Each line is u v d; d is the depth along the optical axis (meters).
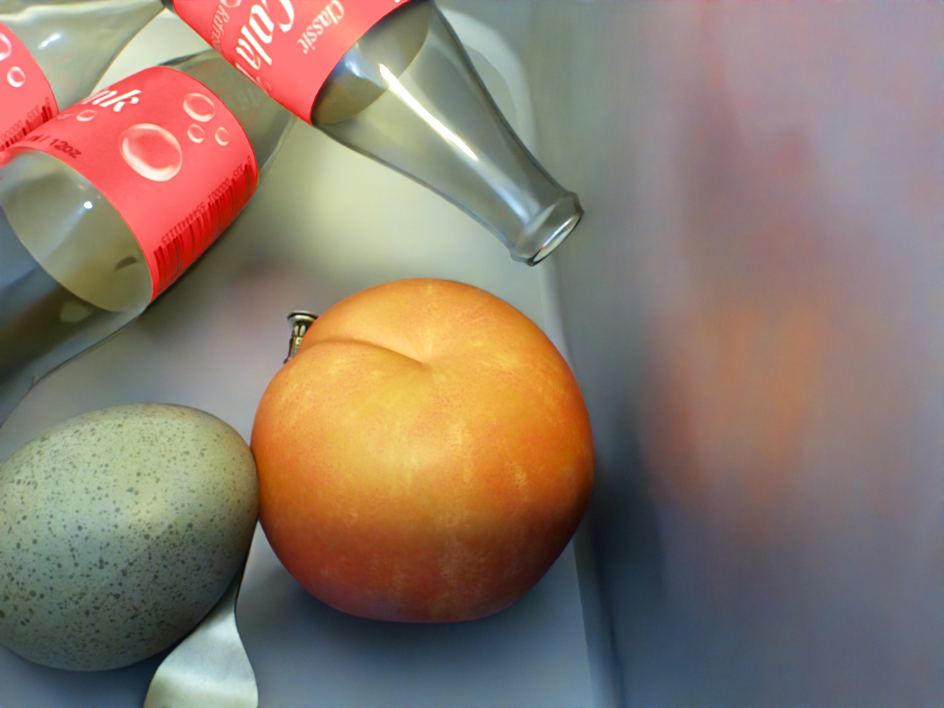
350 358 0.300
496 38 0.482
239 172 0.392
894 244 0.175
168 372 0.387
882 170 0.179
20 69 0.381
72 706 0.324
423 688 0.331
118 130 0.368
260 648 0.336
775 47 0.221
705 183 0.260
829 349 0.197
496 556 0.299
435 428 0.290
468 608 0.309
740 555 0.238
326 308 0.405
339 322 0.313
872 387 0.182
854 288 0.188
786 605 0.215
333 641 0.338
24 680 0.327
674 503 0.281
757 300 0.229
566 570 0.353
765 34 0.226
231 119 0.390
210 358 0.391
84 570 0.288
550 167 0.432
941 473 0.162
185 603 0.300
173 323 0.399
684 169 0.275
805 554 0.207
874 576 0.181
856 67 0.188
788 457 0.214
